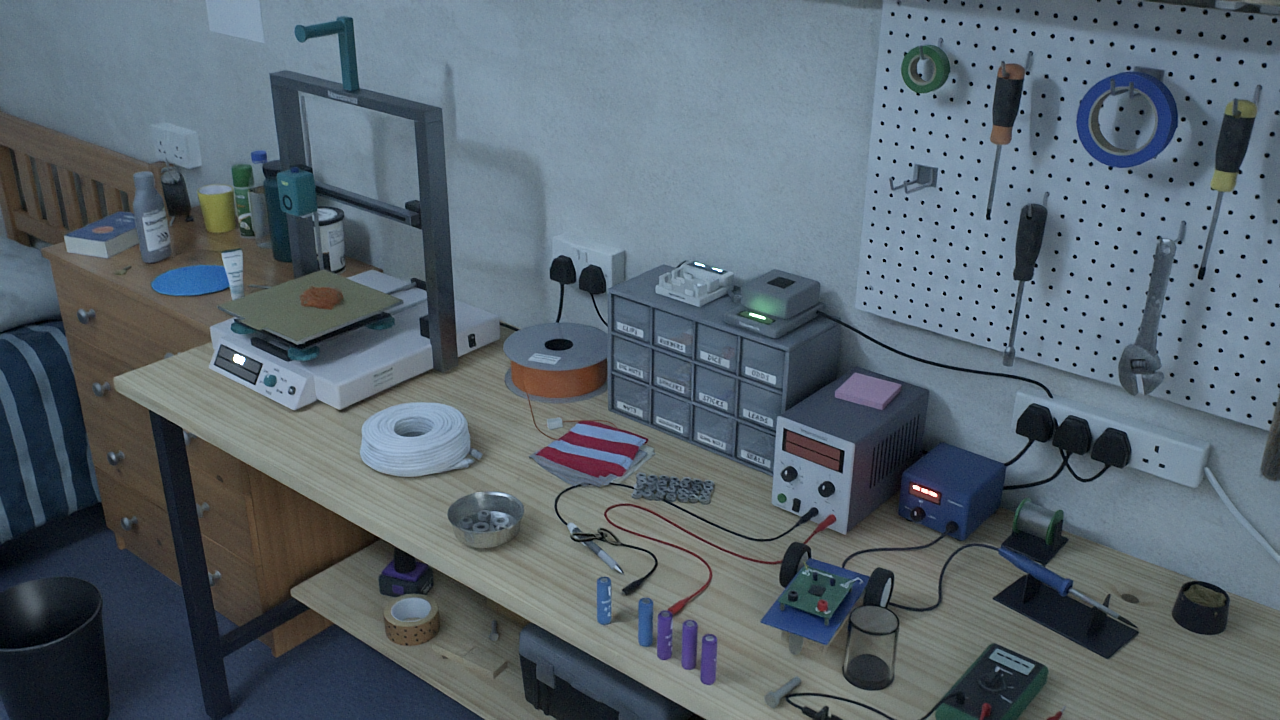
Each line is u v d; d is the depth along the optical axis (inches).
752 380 75.34
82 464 120.81
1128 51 59.62
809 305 75.72
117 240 108.00
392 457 75.41
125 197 132.53
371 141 102.17
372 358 86.32
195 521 94.27
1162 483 67.77
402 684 106.20
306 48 103.54
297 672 107.47
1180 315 62.33
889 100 68.68
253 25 107.13
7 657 93.29
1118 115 60.95
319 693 105.08
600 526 71.67
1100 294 64.65
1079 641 62.38
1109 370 65.76
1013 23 62.75
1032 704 58.38
